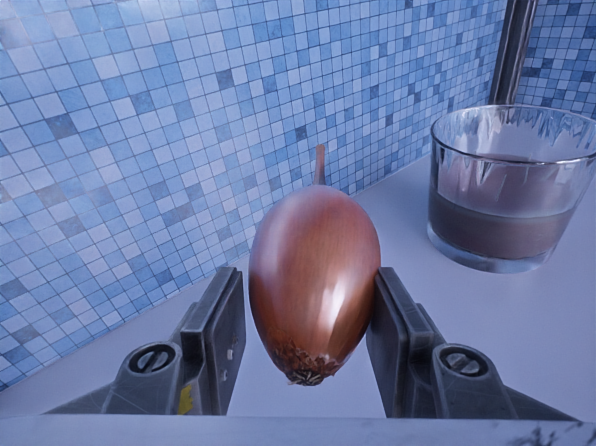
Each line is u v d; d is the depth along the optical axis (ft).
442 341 0.269
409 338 0.243
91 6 0.638
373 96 1.208
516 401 0.208
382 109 1.266
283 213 0.361
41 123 0.665
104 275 0.874
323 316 0.291
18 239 0.723
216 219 1.016
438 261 1.000
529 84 1.631
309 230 0.330
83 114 0.703
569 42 1.435
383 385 0.296
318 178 0.512
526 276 0.906
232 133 0.931
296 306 0.295
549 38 1.485
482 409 0.181
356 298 0.310
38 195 0.712
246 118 0.938
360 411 0.681
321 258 0.311
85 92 0.689
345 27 1.013
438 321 0.830
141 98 0.757
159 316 0.972
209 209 0.987
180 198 0.916
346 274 0.311
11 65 0.603
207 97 0.848
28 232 0.729
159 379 0.206
